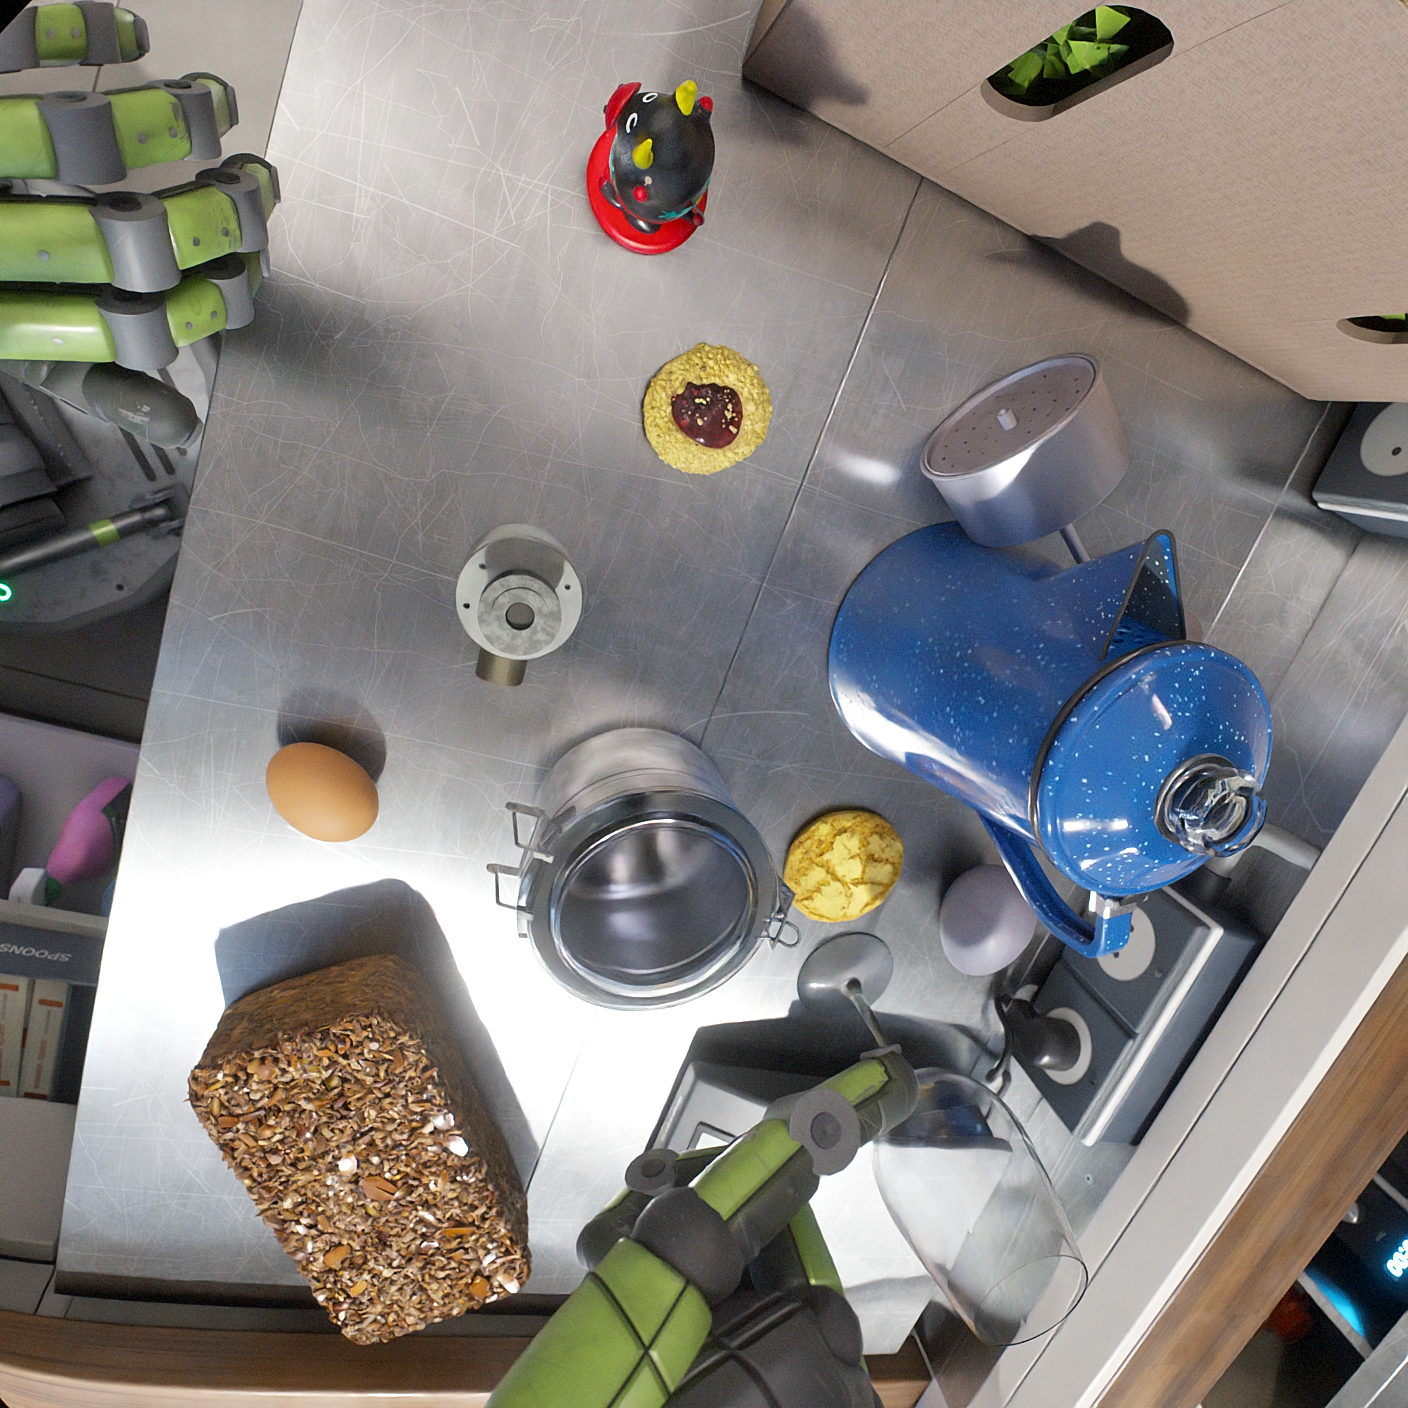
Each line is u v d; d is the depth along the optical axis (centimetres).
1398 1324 109.6
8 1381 44.4
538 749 44.4
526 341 37.3
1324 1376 146.6
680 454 39.0
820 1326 14.4
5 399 80.9
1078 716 29.8
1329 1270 127.0
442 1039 46.8
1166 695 29.5
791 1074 55.5
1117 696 29.6
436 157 33.9
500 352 37.2
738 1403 13.0
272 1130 41.7
